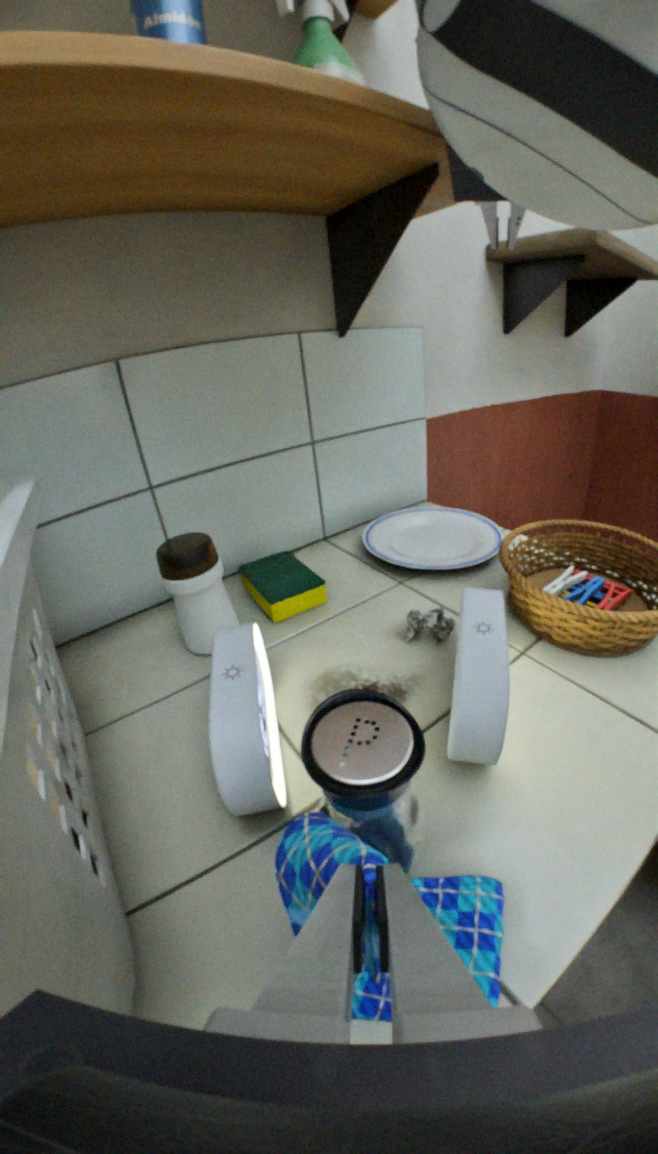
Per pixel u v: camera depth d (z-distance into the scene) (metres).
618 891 0.175
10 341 0.298
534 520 0.994
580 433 0.982
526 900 0.183
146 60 0.123
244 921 0.191
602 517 1.128
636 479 0.992
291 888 0.133
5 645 0.098
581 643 0.339
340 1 0.205
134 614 0.489
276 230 0.391
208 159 0.235
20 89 0.111
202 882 0.211
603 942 0.621
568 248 0.462
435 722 0.308
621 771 0.240
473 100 0.076
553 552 0.462
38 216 0.250
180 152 0.217
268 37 0.269
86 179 0.219
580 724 0.281
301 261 0.424
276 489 0.533
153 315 0.365
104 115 0.153
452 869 0.207
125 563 0.452
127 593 0.467
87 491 0.396
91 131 0.164
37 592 0.269
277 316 0.440
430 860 0.214
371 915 0.088
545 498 0.988
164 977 0.162
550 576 0.454
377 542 0.552
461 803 0.244
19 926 0.079
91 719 0.336
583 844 0.204
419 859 0.215
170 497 0.454
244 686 0.251
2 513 0.180
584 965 0.592
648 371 0.846
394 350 0.547
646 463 0.950
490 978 0.143
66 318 0.319
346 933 0.068
